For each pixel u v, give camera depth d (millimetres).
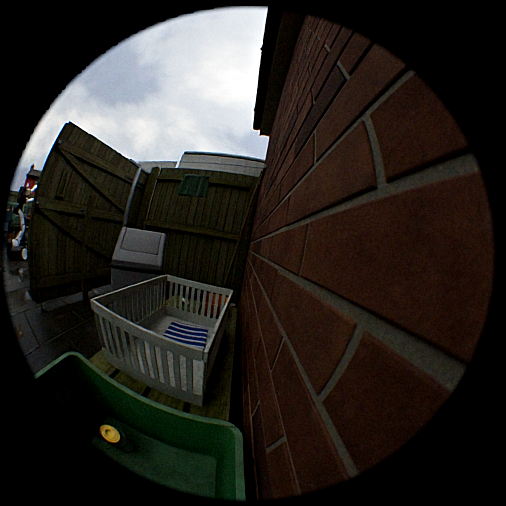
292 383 115
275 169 569
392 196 53
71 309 706
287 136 387
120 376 213
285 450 56
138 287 420
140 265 785
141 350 225
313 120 171
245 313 736
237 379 501
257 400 195
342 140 100
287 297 201
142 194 1859
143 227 1913
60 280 670
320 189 150
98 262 1262
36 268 340
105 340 227
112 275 691
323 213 145
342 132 100
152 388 230
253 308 492
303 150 222
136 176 1305
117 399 130
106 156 971
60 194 541
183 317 625
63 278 714
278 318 217
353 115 75
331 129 120
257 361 275
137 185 1670
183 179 1479
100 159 895
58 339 329
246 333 539
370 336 56
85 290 911
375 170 68
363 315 69
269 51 432
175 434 136
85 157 682
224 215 1913
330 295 110
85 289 912
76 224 856
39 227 362
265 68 662
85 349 476
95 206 1075
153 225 1832
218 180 1840
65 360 88
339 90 85
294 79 329
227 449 115
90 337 607
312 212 167
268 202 638
